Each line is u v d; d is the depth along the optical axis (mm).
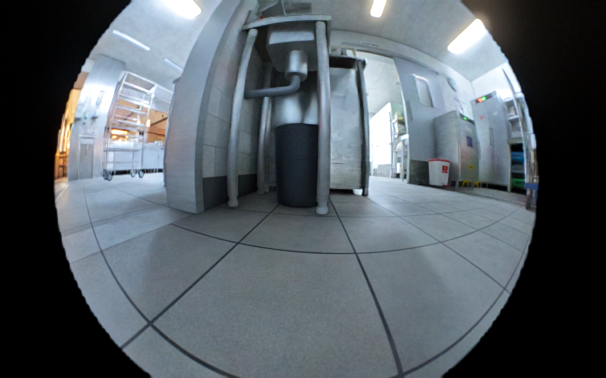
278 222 355
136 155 2067
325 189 426
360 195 782
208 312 84
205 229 269
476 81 936
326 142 415
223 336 63
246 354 51
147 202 375
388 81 2881
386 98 3823
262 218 378
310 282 149
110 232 117
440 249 164
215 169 451
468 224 215
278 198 549
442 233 219
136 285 66
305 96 797
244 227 308
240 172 633
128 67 1040
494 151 848
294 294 128
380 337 60
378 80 2971
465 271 83
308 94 794
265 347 61
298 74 534
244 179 675
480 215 239
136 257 109
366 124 717
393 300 99
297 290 135
